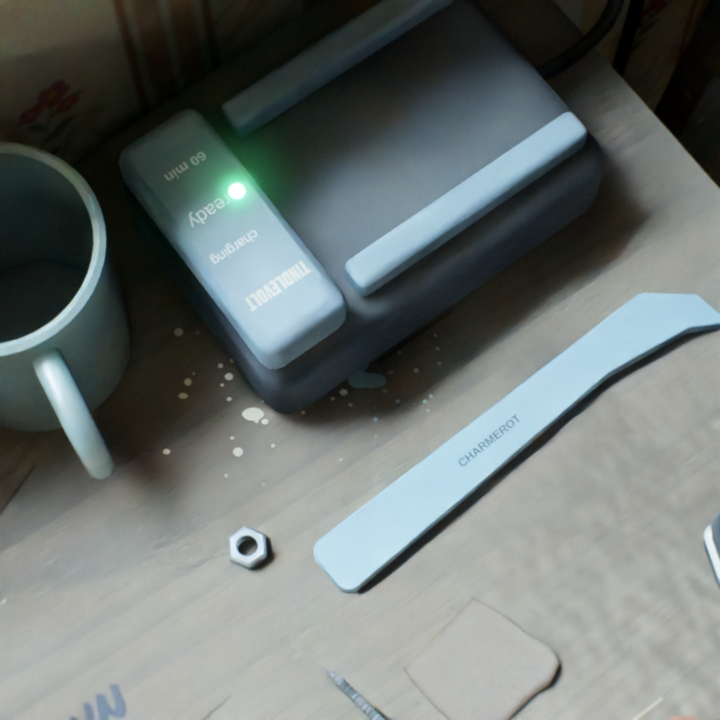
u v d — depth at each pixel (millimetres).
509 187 629
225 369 669
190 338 673
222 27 703
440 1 657
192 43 698
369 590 641
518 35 714
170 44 688
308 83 645
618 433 658
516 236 646
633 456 656
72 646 635
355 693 626
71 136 697
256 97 641
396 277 630
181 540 648
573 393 656
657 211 688
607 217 687
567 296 677
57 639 636
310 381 631
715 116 941
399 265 621
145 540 648
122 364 660
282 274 610
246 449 659
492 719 623
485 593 640
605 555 643
